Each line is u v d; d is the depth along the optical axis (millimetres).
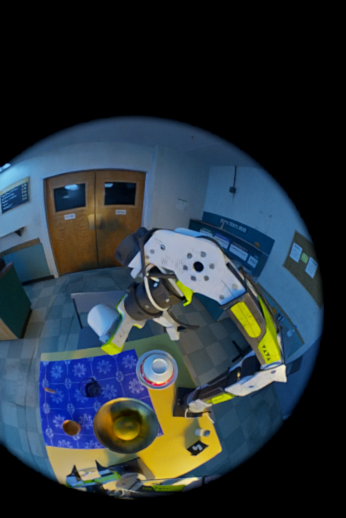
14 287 1154
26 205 1113
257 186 524
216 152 497
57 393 397
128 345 619
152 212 1793
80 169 1036
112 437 232
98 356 561
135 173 1366
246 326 101
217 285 108
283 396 503
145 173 1392
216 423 711
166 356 490
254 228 997
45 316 1609
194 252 102
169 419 362
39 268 2068
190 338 1522
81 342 906
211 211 1672
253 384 121
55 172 908
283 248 642
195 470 320
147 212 1919
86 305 872
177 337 225
